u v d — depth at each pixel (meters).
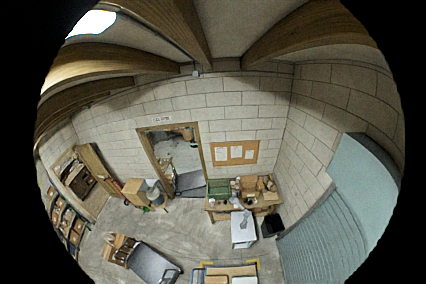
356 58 0.291
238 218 1.500
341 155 0.479
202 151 1.870
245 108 1.502
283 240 1.424
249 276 1.007
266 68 1.205
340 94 0.605
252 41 0.598
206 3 0.204
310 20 0.149
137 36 0.311
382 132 0.257
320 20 0.117
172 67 0.979
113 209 2.220
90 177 2.799
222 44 0.672
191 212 2.400
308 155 1.139
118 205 2.368
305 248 0.850
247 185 1.943
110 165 2.131
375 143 0.310
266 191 1.876
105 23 0.084
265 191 1.879
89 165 1.872
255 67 1.206
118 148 1.848
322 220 0.740
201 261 1.466
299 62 1.029
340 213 0.546
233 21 0.341
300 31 0.212
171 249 1.631
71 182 1.792
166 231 1.963
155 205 2.270
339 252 0.367
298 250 0.965
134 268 0.965
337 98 0.648
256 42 0.588
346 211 0.489
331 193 0.703
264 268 1.249
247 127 1.658
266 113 1.538
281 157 1.836
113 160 2.034
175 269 1.140
